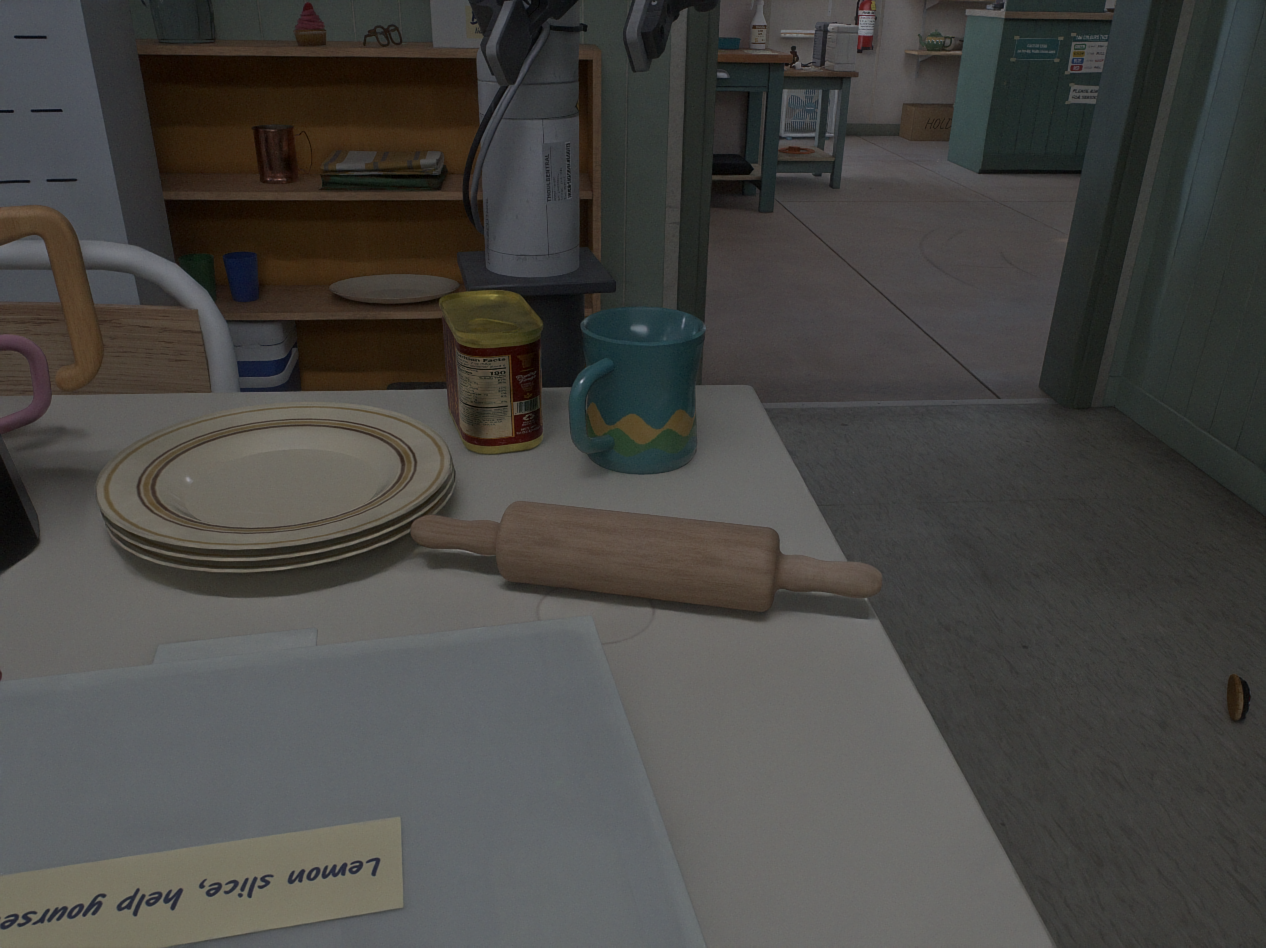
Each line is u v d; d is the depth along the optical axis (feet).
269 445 2.052
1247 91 7.358
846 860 1.190
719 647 1.570
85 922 0.905
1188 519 7.216
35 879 0.947
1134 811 4.628
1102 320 8.744
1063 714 5.243
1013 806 4.645
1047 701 5.337
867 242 14.974
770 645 1.577
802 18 24.632
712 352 10.354
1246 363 7.431
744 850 1.201
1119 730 5.136
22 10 4.406
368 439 2.050
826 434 8.493
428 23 7.346
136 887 0.941
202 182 7.293
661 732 1.389
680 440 2.119
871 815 1.255
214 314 2.592
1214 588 6.381
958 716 5.216
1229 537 6.985
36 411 2.128
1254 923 4.079
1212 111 7.743
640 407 2.060
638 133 7.796
